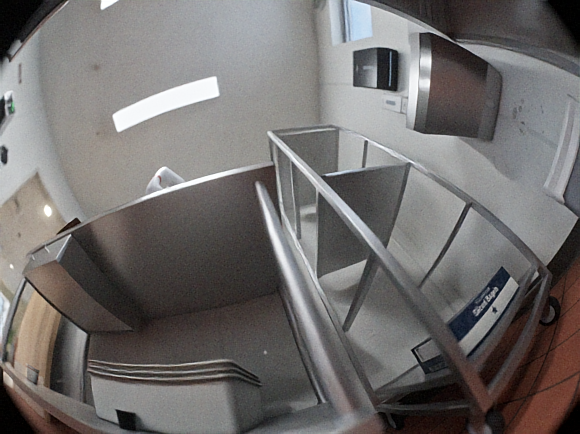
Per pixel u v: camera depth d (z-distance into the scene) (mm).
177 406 215
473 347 231
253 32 1260
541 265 219
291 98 1840
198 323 856
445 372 252
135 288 667
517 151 378
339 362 201
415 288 279
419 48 389
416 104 532
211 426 199
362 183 699
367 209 796
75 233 410
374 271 453
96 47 614
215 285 813
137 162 1640
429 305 249
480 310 284
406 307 854
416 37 369
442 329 212
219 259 726
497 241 566
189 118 1619
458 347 181
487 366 332
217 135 1841
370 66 891
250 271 825
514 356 119
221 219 623
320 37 1383
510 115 349
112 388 186
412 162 706
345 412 145
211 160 1984
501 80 307
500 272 330
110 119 1216
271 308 934
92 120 1096
